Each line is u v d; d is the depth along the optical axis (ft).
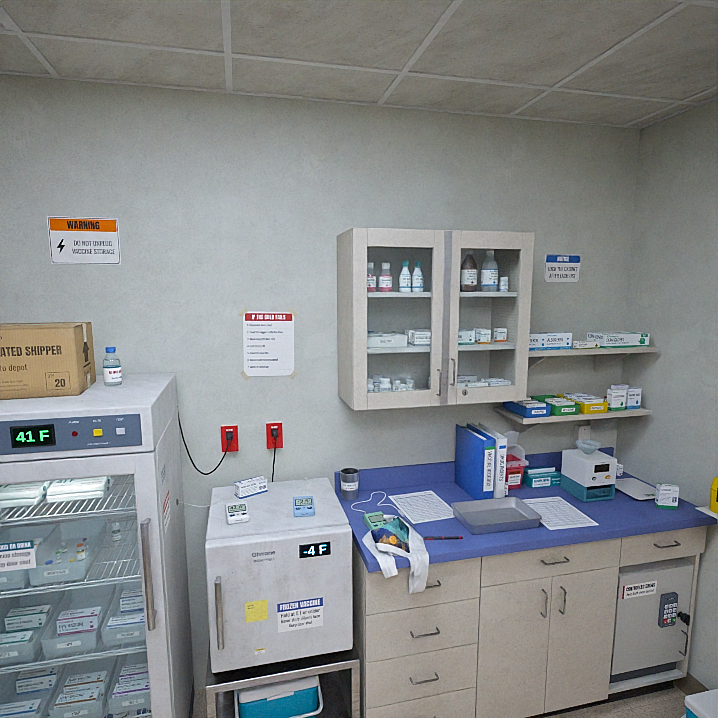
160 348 6.660
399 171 7.066
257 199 6.672
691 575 7.026
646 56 5.449
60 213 6.153
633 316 8.156
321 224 6.919
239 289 6.788
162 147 6.312
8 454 4.475
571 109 7.056
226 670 5.590
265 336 6.953
